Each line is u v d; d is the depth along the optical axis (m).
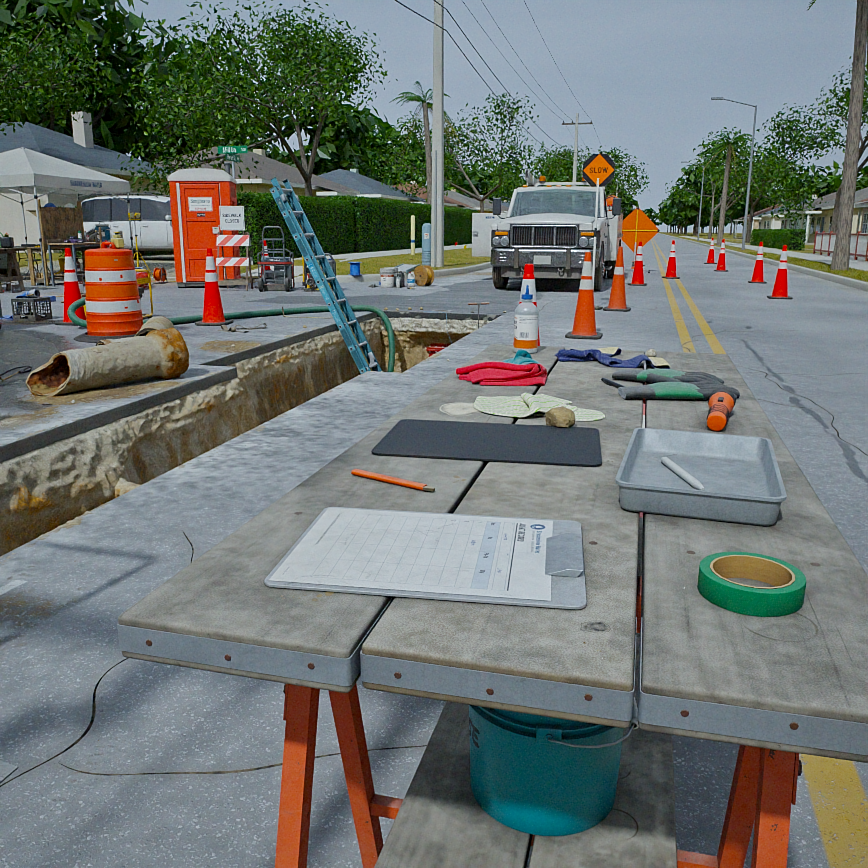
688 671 0.632
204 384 6.238
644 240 22.074
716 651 0.662
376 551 0.856
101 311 8.184
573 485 1.096
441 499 1.037
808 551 0.870
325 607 0.739
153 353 5.967
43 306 10.275
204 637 0.700
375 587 0.770
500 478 1.125
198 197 15.150
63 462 4.590
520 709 0.649
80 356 5.570
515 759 1.097
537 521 0.946
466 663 0.652
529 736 1.069
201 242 15.362
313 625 0.706
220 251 15.439
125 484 4.820
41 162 16.765
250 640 0.688
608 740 1.104
